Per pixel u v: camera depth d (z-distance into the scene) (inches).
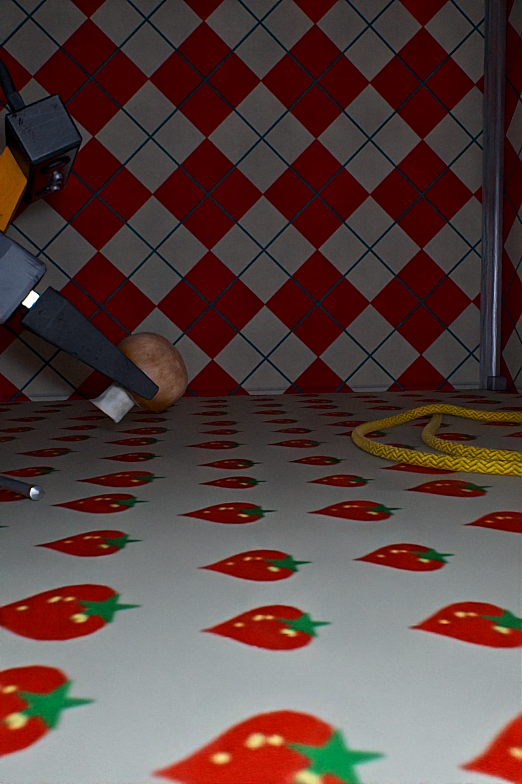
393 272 32.79
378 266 32.68
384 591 8.41
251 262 32.05
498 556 9.59
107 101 30.68
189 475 15.19
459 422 22.50
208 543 10.40
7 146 14.58
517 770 5.01
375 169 32.20
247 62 31.12
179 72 30.86
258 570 9.21
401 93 31.96
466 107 32.33
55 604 8.19
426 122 32.21
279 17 31.06
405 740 5.40
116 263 31.44
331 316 32.70
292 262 32.25
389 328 33.05
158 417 25.13
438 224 32.77
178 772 5.06
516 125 30.71
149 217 31.38
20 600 8.33
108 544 10.43
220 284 32.01
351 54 31.55
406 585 8.59
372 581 8.74
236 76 31.13
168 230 31.52
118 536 10.83
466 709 5.81
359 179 32.17
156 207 31.36
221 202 31.63
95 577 9.06
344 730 5.54
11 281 13.01
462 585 8.55
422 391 32.92
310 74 31.45
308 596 8.29
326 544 10.25
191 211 31.54
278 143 31.62
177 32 30.68
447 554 9.71
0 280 12.95
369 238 32.50
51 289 13.75
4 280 12.97
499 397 29.71
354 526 11.13
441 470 15.24
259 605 8.05
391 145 32.16
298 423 22.94
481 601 8.05
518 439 19.05
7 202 14.75
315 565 9.36
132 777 5.01
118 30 30.42
